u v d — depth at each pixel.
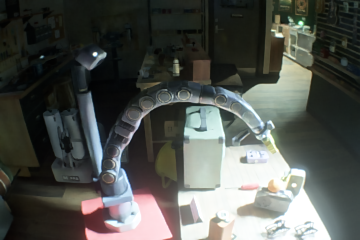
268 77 5.168
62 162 2.406
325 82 3.085
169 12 4.197
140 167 2.549
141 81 2.257
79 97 0.834
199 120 1.165
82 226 1.819
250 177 1.220
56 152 2.196
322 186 2.124
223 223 0.802
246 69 5.157
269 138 0.879
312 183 2.183
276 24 7.360
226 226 0.795
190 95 0.736
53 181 2.314
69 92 3.421
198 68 2.182
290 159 2.568
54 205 2.010
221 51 4.974
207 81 2.241
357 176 2.165
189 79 2.269
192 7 4.470
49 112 2.089
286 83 4.855
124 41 4.682
